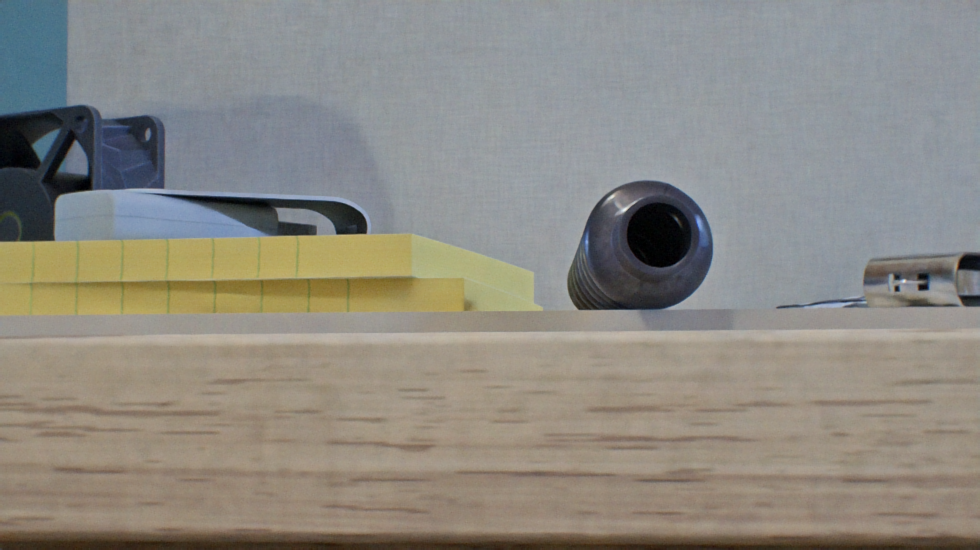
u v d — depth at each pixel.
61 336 0.353
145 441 0.349
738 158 0.851
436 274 0.404
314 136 0.875
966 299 0.383
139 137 0.558
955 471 0.331
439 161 0.867
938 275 0.367
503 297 0.435
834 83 0.848
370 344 0.345
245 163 0.878
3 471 0.351
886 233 0.841
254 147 0.878
